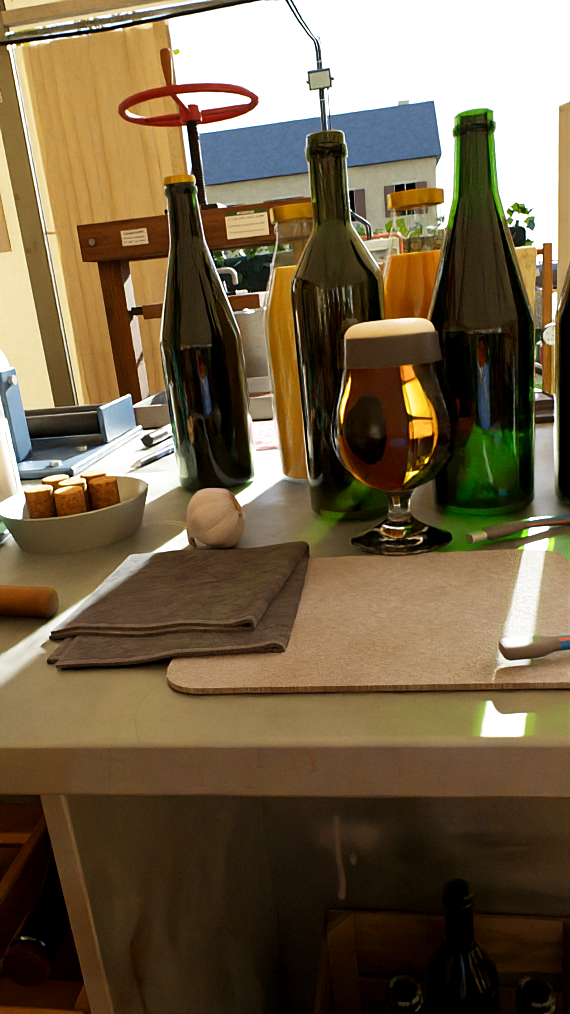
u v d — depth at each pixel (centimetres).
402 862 81.9
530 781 31.2
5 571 57.3
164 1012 48.4
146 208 342.7
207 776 33.4
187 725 34.2
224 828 65.7
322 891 84.6
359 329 49.2
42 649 43.4
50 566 57.3
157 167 334.7
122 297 243.0
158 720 34.9
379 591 45.6
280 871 84.6
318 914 85.7
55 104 333.1
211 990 59.0
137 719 35.1
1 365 93.6
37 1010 43.2
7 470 79.5
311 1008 90.4
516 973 84.4
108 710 36.2
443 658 37.0
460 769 31.5
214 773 33.3
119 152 335.3
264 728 33.3
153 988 46.7
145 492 63.3
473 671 35.5
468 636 38.9
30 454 94.8
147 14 317.2
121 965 42.1
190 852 55.7
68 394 371.2
